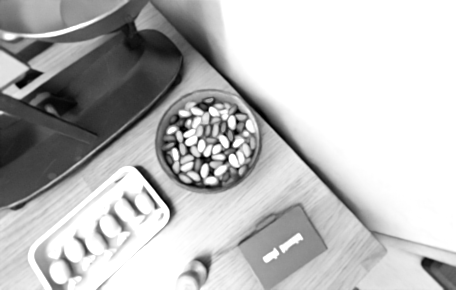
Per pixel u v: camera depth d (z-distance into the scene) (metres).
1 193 0.300
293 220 0.294
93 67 0.307
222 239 0.308
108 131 0.322
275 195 0.318
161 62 0.331
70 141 0.304
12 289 0.306
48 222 0.324
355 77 0.177
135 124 0.352
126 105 0.321
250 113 0.273
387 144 0.199
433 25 0.115
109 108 0.310
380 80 0.160
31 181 0.305
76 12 0.237
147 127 0.350
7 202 0.307
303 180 0.321
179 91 0.361
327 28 0.166
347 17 0.148
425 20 0.116
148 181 0.331
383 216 0.298
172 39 0.383
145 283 0.300
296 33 0.196
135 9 0.205
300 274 0.294
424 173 0.187
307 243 0.287
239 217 0.314
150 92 0.331
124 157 0.340
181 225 0.315
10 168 0.283
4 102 0.194
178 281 0.248
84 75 0.305
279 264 0.283
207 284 0.296
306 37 0.190
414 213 0.237
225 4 0.257
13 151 0.285
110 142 0.347
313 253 0.284
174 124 0.286
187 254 0.306
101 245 0.297
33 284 0.306
